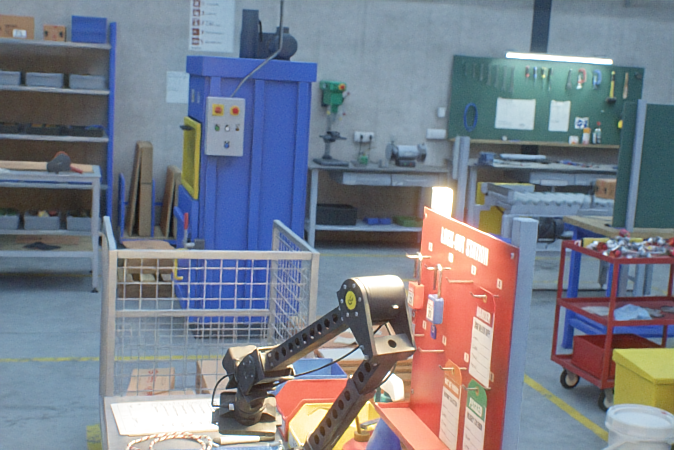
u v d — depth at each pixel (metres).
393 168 9.594
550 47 10.340
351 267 8.764
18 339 5.974
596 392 5.626
